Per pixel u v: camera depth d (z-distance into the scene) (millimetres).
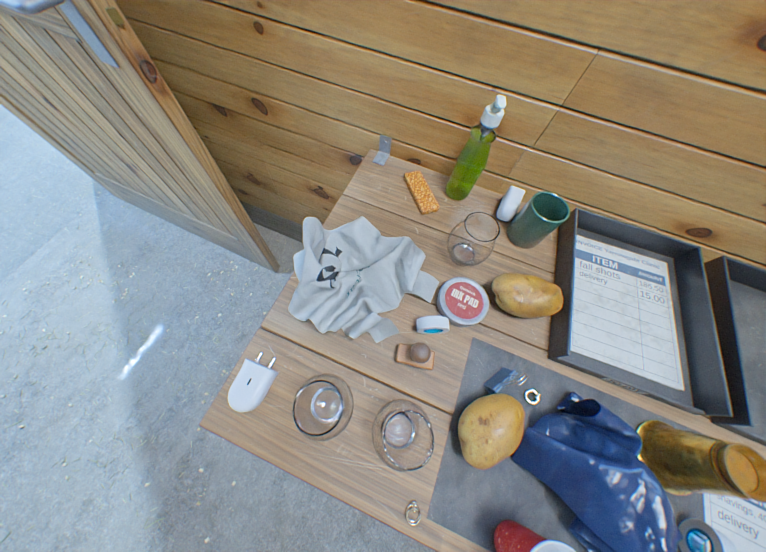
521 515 391
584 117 464
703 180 472
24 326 1167
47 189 1477
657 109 417
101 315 1205
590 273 565
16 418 1024
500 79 466
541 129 506
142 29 676
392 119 611
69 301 1224
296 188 1012
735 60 348
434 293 534
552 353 480
